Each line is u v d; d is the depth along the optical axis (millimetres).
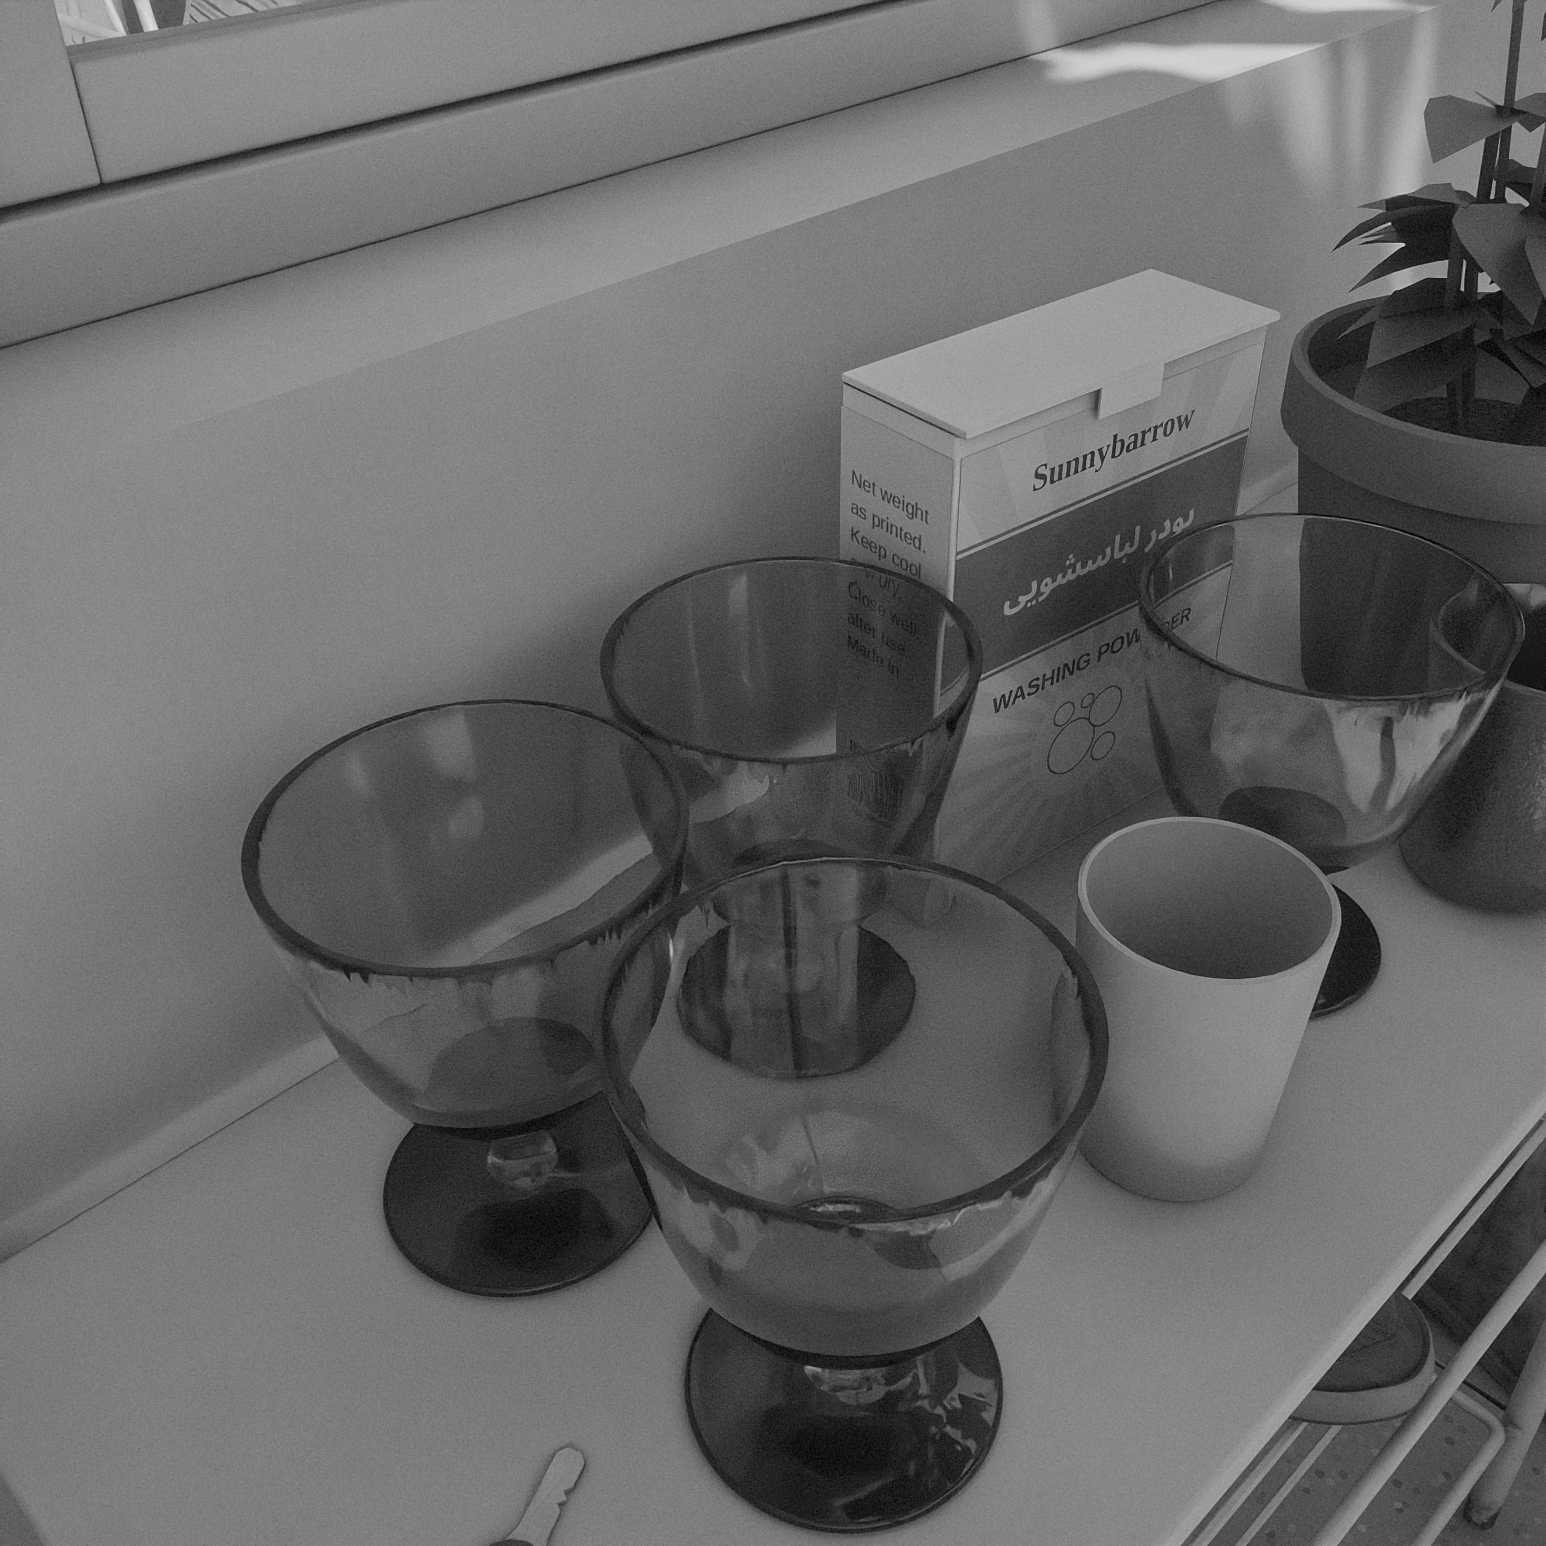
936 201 624
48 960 487
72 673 453
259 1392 457
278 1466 439
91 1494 434
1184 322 558
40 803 463
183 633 472
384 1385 458
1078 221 694
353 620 513
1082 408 526
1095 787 640
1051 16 763
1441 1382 826
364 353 485
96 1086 519
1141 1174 499
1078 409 525
